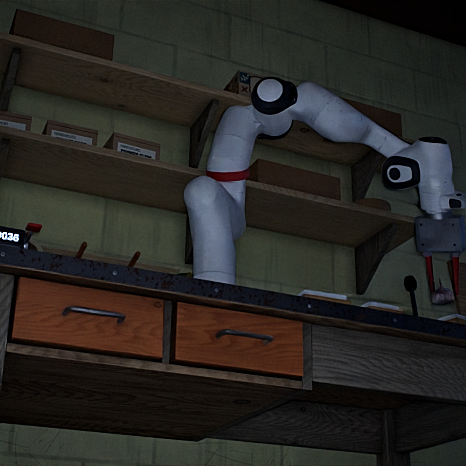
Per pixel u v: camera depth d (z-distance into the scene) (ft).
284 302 6.043
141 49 9.647
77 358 5.442
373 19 11.398
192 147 9.313
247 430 8.162
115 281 5.568
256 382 5.904
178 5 10.101
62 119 8.900
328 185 9.043
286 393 6.157
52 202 8.513
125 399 6.396
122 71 8.548
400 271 10.028
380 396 8.301
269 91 7.349
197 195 7.032
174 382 5.911
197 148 9.148
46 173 8.284
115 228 8.696
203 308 5.880
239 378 5.862
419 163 7.113
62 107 8.952
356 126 7.500
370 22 11.353
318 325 6.283
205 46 10.045
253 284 9.133
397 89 11.105
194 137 9.311
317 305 6.149
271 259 9.341
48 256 5.439
